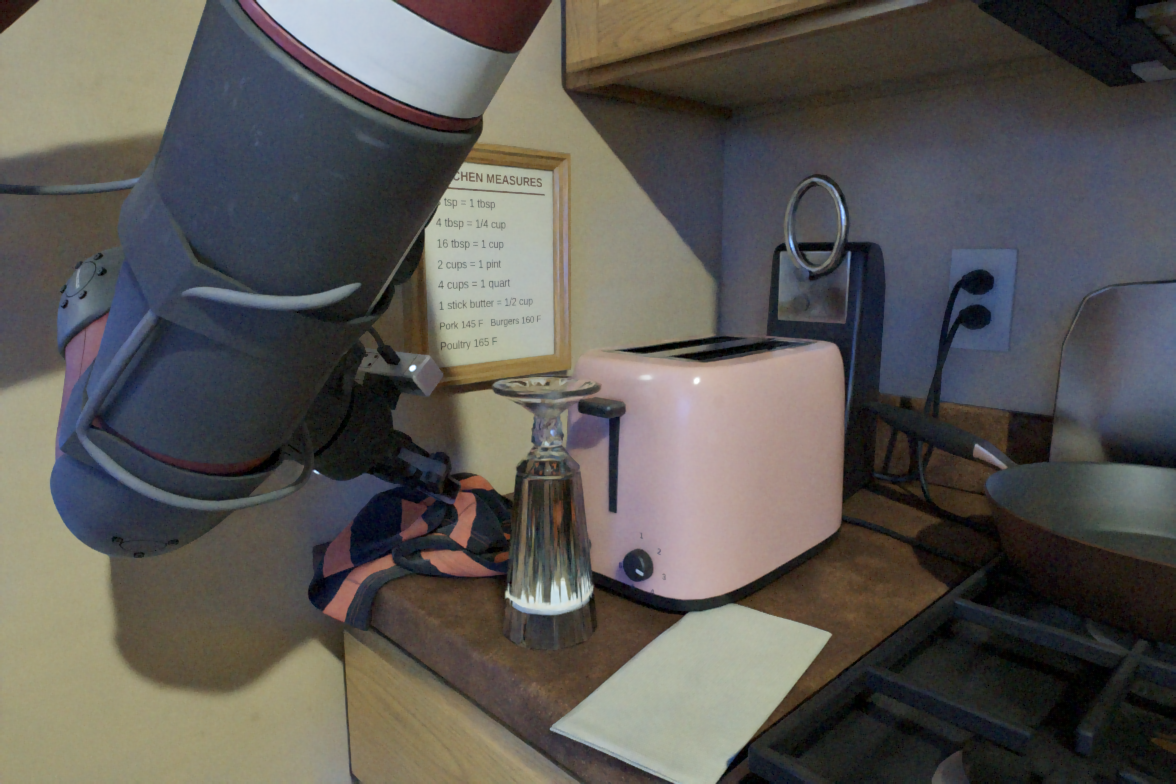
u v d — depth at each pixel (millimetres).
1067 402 723
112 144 568
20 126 529
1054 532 491
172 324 270
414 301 738
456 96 235
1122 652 459
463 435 823
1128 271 748
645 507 566
